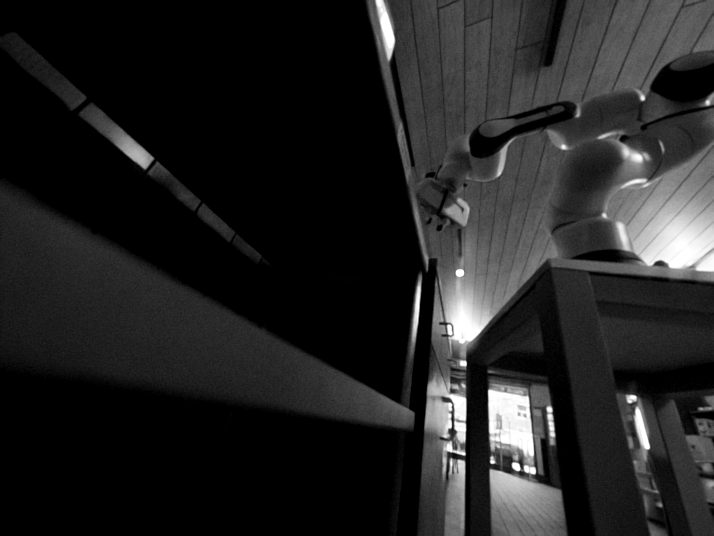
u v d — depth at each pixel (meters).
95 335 0.057
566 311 0.277
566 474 0.233
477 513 0.484
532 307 0.339
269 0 0.221
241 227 0.549
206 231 0.566
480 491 0.498
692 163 1.781
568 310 0.277
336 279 0.706
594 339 0.260
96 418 0.400
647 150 0.524
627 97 0.642
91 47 0.288
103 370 0.059
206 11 0.237
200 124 0.345
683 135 0.519
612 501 0.203
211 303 0.083
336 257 0.573
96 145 0.397
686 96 0.542
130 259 0.063
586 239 0.491
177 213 0.509
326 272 0.648
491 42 1.466
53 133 0.356
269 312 0.634
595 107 0.659
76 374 0.055
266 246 0.597
